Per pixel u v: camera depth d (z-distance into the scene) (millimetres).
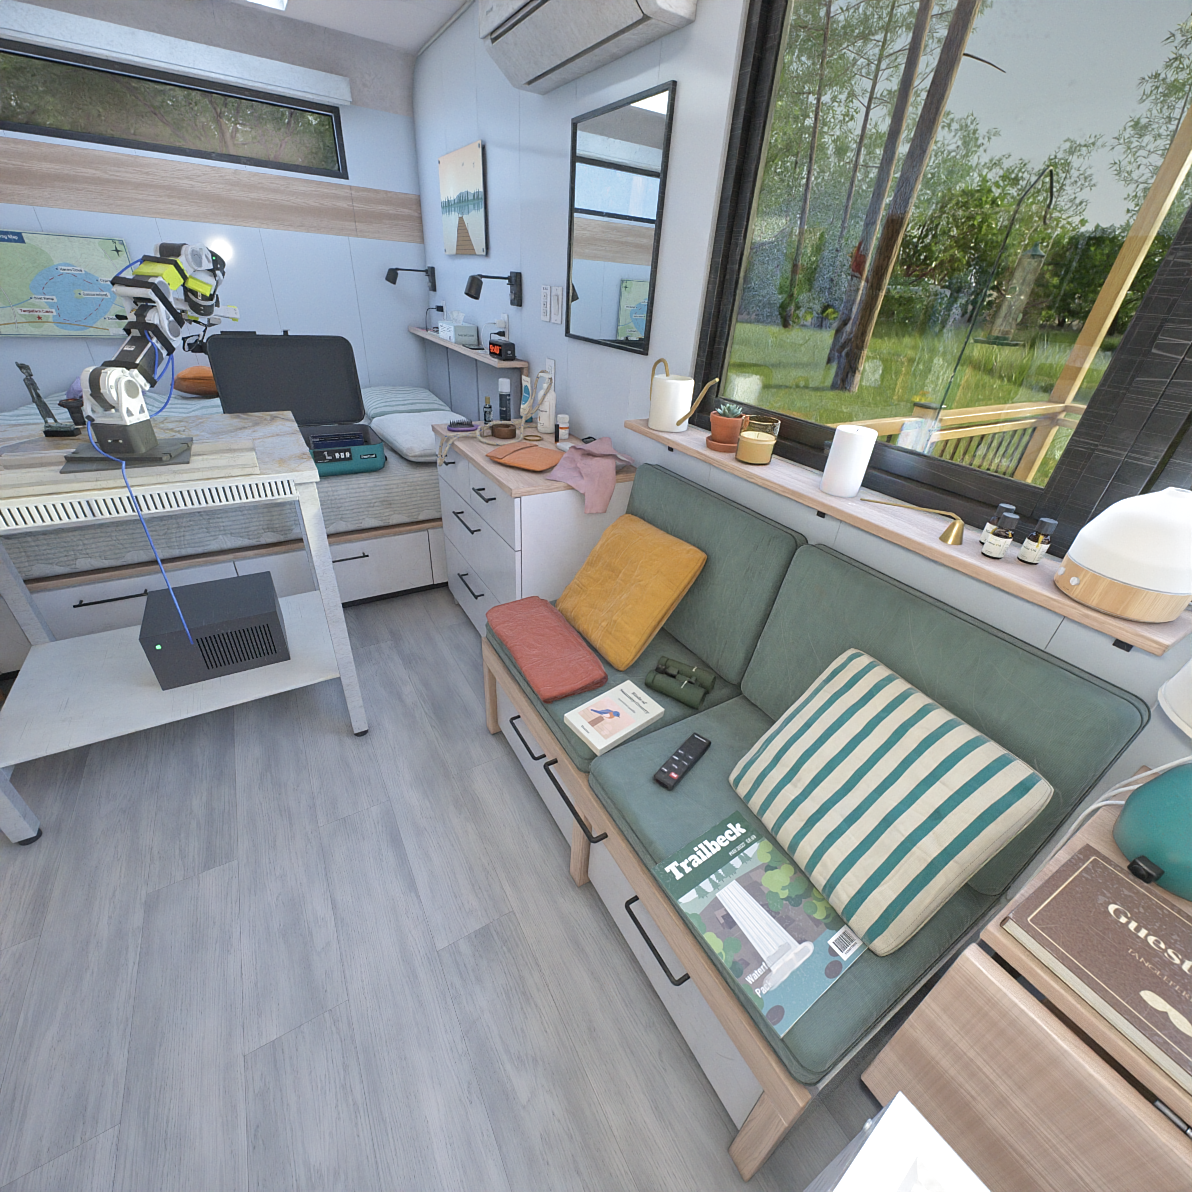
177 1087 950
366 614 2273
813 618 1088
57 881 1243
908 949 804
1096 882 577
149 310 1140
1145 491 731
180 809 1423
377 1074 983
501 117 1922
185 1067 974
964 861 757
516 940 1197
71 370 2455
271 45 2273
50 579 1699
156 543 1786
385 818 1440
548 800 1421
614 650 1317
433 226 2754
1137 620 652
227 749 1606
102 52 2040
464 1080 984
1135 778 710
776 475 1090
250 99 2376
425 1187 866
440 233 2691
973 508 898
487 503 1652
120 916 1187
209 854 1322
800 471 1126
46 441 1298
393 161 2702
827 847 846
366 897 1257
